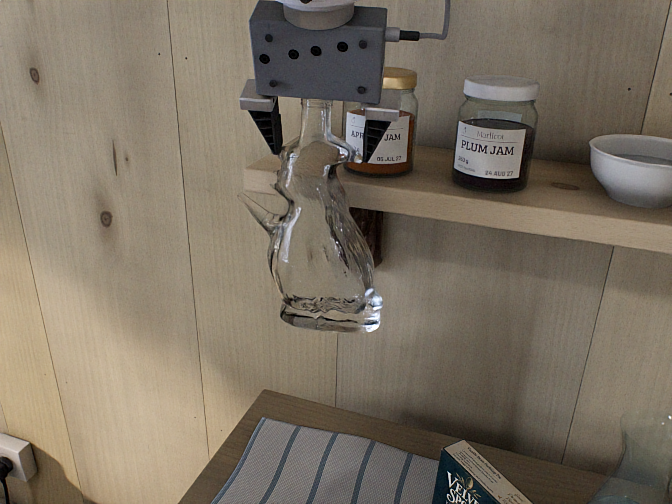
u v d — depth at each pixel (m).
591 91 0.635
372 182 0.592
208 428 1.056
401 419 0.899
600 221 0.523
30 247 1.030
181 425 1.078
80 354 1.097
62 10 0.820
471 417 0.853
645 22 0.593
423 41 0.673
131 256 0.957
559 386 0.786
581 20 0.612
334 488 0.714
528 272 0.739
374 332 0.853
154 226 0.916
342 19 0.437
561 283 0.730
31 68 0.877
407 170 0.629
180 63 0.790
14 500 1.395
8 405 1.245
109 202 0.928
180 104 0.815
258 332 0.928
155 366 1.040
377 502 0.697
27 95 0.900
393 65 0.696
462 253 0.759
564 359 0.768
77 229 0.974
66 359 1.117
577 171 0.638
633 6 0.591
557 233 0.540
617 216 0.522
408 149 0.606
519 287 0.750
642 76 0.613
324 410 0.842
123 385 1.090
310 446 0.776
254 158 0.808
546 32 0.627
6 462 1.251
